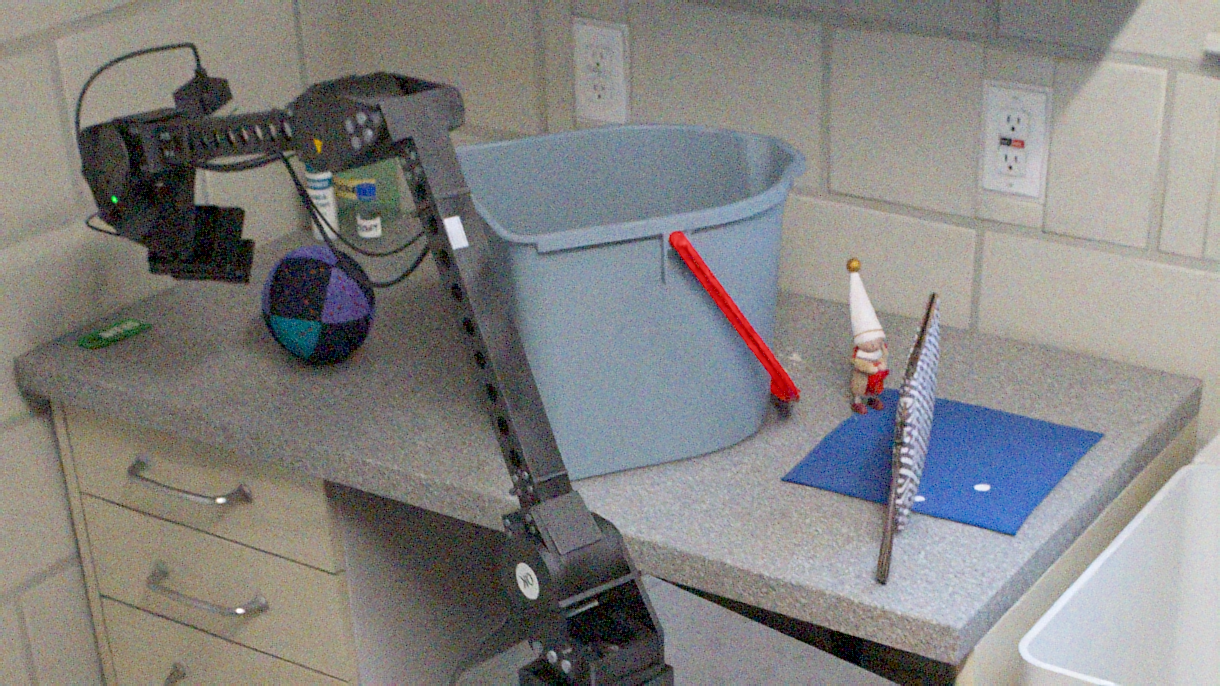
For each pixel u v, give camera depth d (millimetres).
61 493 2491
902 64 2273
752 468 2070
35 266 2361
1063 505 1990
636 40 2446
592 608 1672
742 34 2365
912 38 2252
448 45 2602
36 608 2507
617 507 2003
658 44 2432
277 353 2342
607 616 1663
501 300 1596
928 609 1825
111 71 2379
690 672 1779
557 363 1975
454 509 2069
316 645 2353
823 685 1757
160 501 2386
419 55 2635
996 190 2281
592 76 2503
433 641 2474
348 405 2218
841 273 2442
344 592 2301
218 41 2510
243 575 2366
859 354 2141
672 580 1953
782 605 1893
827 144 2373
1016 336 2353
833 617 1866
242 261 2083
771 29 2341
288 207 2696
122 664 2580
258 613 2384
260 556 2334
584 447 2036
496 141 2137
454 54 2604
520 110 2589
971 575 1876
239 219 2069
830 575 1880
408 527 2368
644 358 2008
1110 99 2162
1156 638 2177
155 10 2411
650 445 2065
